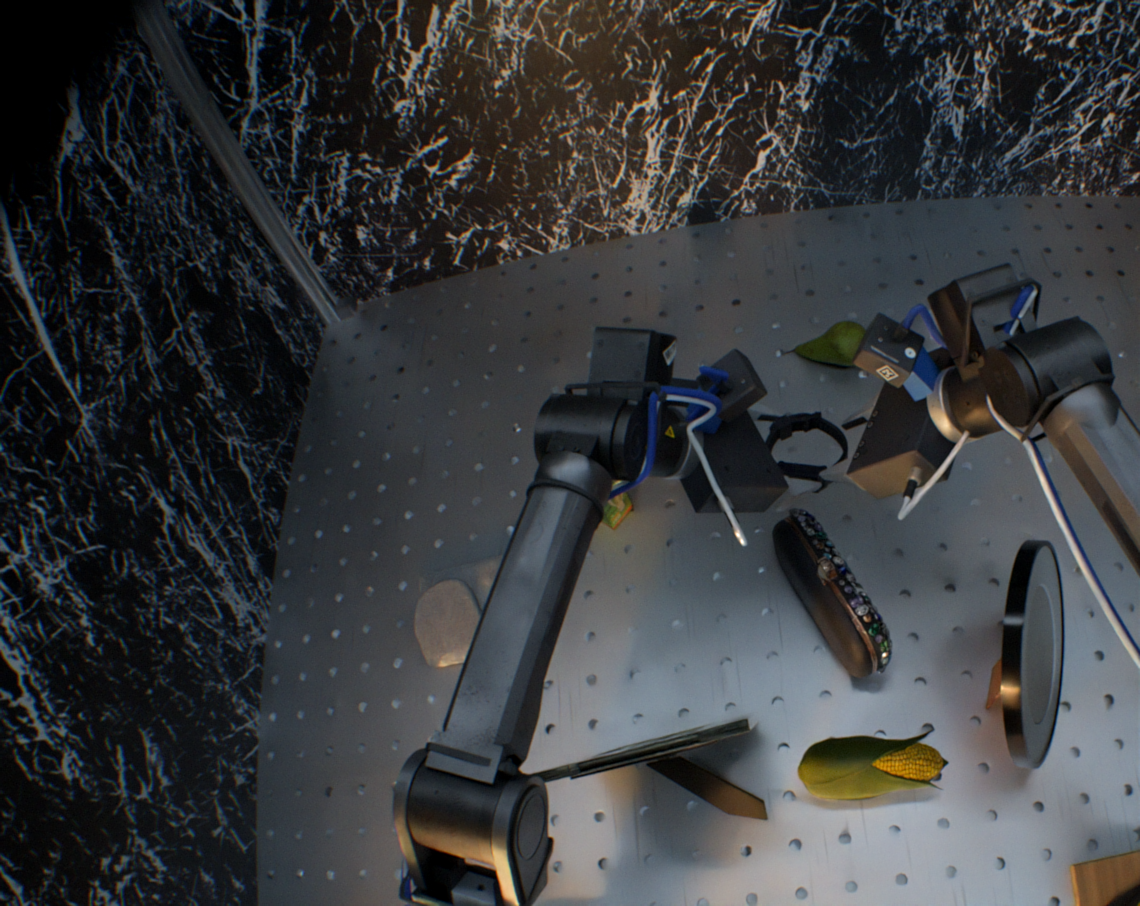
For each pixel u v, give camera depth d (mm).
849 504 975
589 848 839
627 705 895
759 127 1000
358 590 955
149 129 605
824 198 1141
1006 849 829
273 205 896
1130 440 503
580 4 764
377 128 850
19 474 479
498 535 975
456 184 983
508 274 1139
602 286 1117
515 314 1107
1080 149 1077
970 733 874
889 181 1122
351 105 801
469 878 500
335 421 1056
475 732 465
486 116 889
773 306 1088
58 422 535
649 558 957
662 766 768
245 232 869
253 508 926
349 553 975
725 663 922
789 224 1149
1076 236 1134
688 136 996
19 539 482
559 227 1107
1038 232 1136
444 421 1043
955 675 898
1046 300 1085
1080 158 1094
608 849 839
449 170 956
